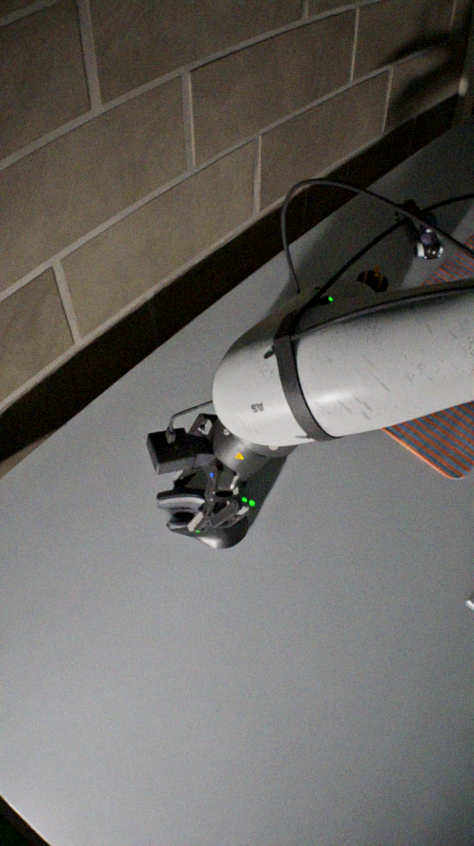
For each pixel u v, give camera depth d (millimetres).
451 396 459
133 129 852
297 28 944
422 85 1375
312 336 488
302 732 733
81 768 706
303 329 497
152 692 760
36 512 887
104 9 668
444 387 452
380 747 719
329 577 838
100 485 909
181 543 864
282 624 806
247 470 748
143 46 757
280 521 881
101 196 891
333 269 1128
